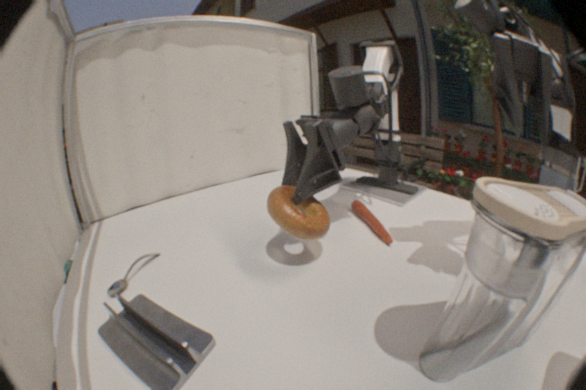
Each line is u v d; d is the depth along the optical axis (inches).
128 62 17.22
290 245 15.78
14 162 4.61
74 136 15.96
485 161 70.19
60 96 11.92
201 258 14.41
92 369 4.83
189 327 8.44
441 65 77.75
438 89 84.54
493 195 3.41
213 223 19.42
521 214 2.61
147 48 18.16
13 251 4.04
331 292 11.24
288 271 13.10
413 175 121.18
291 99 34.72
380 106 14.08
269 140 34.36
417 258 13.14
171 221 20.04
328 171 12.92
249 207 22.52
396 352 7.20
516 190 3.98
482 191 3.80
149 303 9.50
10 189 4.30
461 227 16.19
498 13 3.68
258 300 10.89
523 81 4.67
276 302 10.75
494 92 6.61
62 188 13.73
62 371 3.54
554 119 6.87
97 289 10.13
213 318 9.60
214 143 28.84
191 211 22.19
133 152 22.05
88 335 6.59
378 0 73.71
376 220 16.85
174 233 17.76
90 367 4.87
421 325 8.23
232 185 30.01
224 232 17.83
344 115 13.24
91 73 14.43
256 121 32.02
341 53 125.94
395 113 21.29
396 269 12.42
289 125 13.44
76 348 5.42
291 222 11.53
